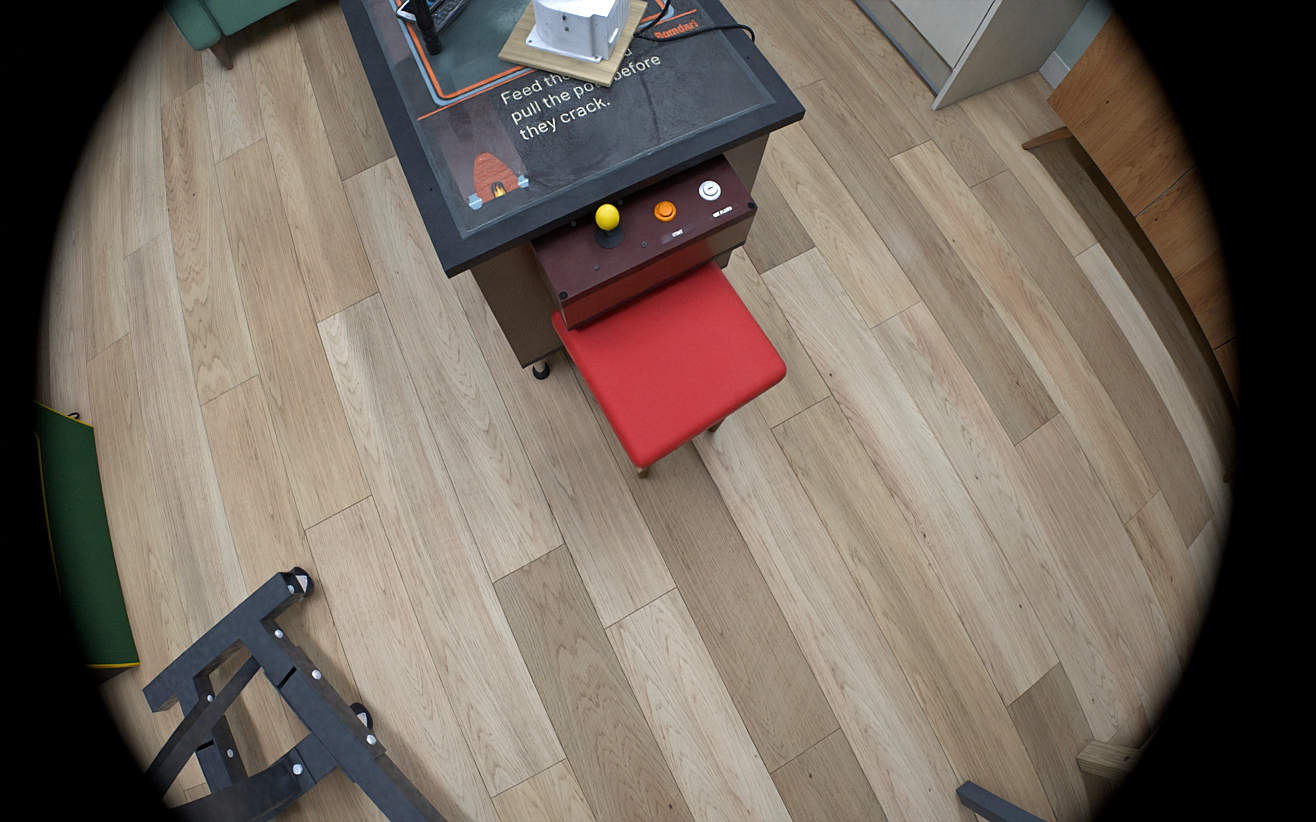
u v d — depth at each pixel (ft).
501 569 3.990
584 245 2.574
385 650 3.812
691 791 3.590
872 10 5.601
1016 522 4.135
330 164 4.982
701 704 3.755
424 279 4.643
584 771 3.617
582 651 3.843
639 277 2.673
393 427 4.274
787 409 4.369
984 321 4.625
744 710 3.746
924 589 3.989
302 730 3.628
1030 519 4.143
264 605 3.417
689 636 3.883
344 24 5.537
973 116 5.298
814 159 5.063
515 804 3.544
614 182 2.463
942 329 4.594
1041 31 4.752
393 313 4.550
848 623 3.919
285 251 4.711
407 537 4.040
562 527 4.082
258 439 4.225
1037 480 4.235
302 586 3.719
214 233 4.767
